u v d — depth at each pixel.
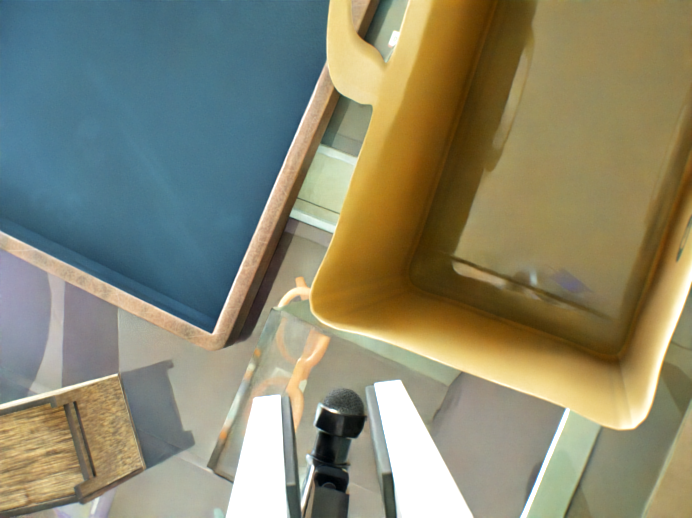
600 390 0.416
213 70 0.565
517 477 0.744
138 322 0.810
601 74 0.525
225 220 0.566
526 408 0.742
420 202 0.516
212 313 0.569
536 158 0.534
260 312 0.786
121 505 0.818
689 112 0.516
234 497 0.204
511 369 0.389
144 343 0.809
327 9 0.549
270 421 0.229
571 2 0.527
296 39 0.553
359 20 0.530
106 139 0.581
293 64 0.554
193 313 0.571
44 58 0.588
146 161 0.575
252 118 0.560
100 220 0.583
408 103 0.410
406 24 0.363
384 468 0.210
